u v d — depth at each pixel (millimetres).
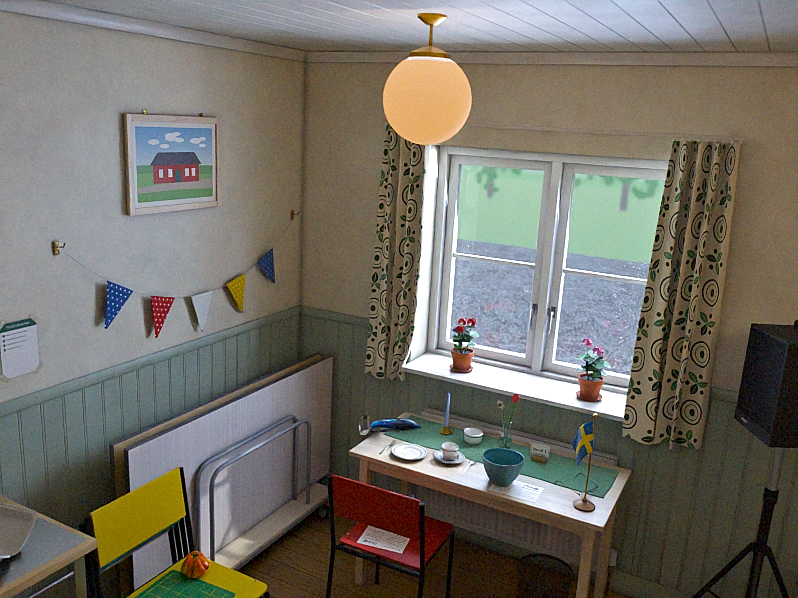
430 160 3758
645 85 3101
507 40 2926
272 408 3704
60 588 3003
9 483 2710
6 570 2174
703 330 3127
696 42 2676
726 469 3242
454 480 3143
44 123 2603
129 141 2920
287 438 3872
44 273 2701
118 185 2937
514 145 3429
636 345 3232
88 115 2760
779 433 2735
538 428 3647
